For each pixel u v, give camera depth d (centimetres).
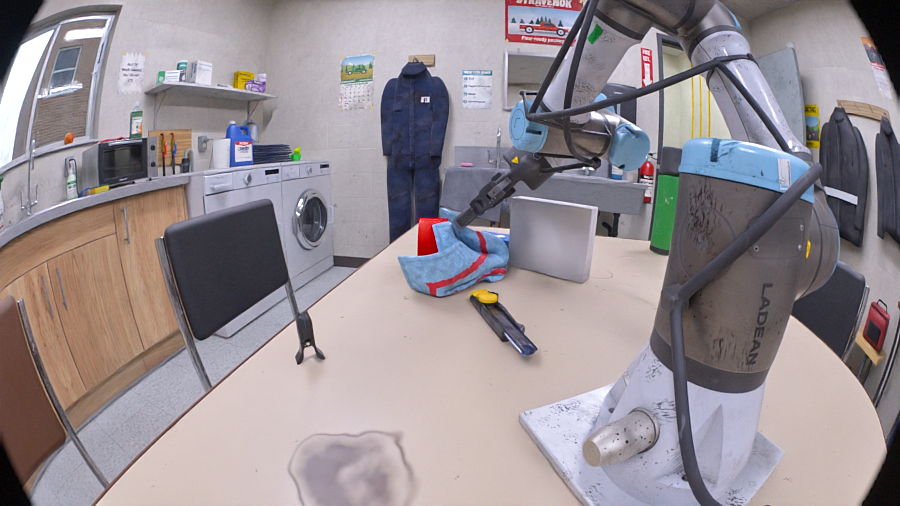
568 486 18.3
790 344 30.9
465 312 44.3
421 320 41.8
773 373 26.1
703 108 290.1
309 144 267.4
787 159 9.7
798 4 72.9
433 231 53.4
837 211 101.0
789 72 115.4
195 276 55.7
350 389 28.4
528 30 213.4
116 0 75.4
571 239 54.3
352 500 17.4
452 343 36.8
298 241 236.4
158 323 127.6
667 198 70.7
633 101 204.4
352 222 280.9
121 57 106.8
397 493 18.3
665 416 15.4
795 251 10.5
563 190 202.7
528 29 213.2
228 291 65.0
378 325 40.1
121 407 94.6
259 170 182.1
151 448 16.8
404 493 18.3
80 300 80.1
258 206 77.3
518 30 214.7
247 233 72.7
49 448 13.9
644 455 15.7
